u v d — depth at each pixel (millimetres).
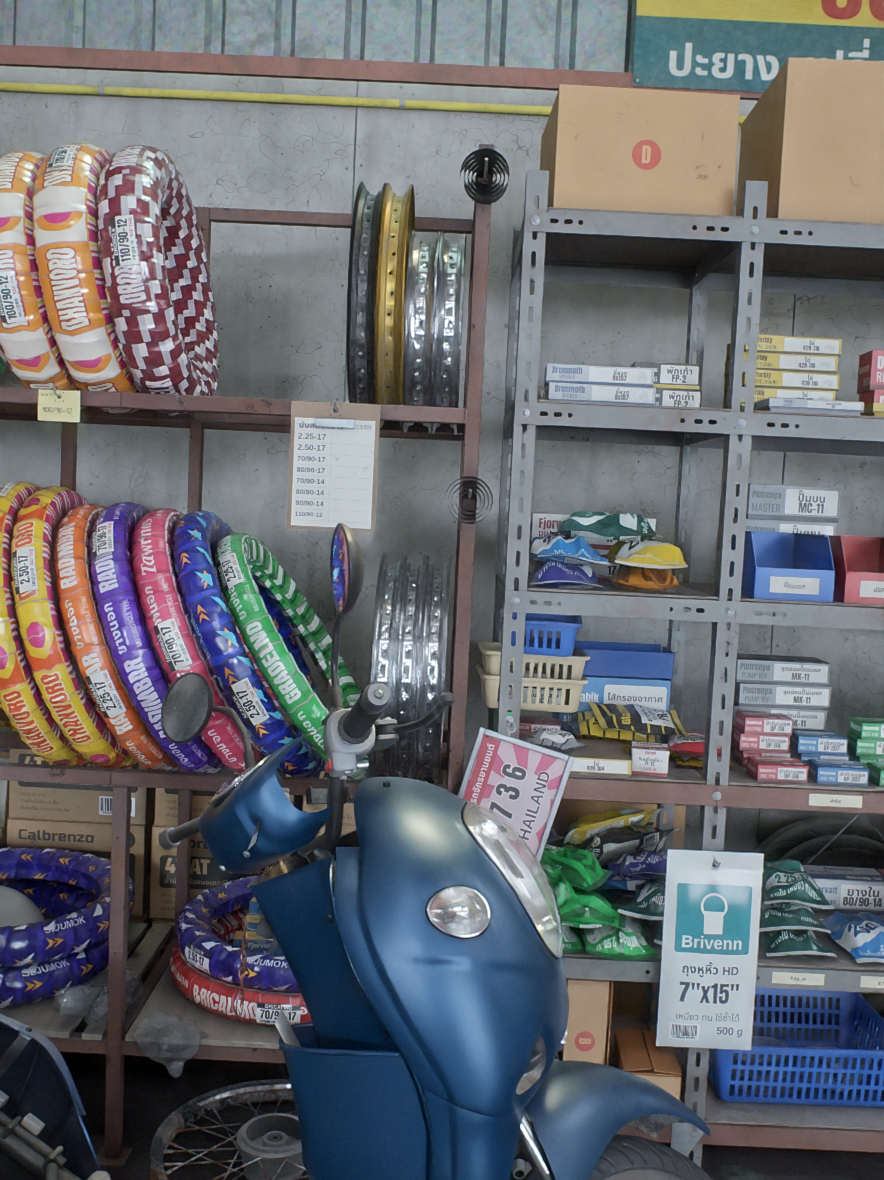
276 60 2969
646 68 2958
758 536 2327
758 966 2141
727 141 2093
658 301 3004
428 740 2035
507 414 2389
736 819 3105
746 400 2062
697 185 2097
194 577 1958
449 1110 1248
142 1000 2293
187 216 2244
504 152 2978
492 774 2054
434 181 2985
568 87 2078
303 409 2012
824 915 2420
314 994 1354
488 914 1300
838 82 2051
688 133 2089
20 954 2181
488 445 3035
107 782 2080
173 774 2080
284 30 3034
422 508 3049
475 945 1277
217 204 2994
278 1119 2159
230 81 2970
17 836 2738
